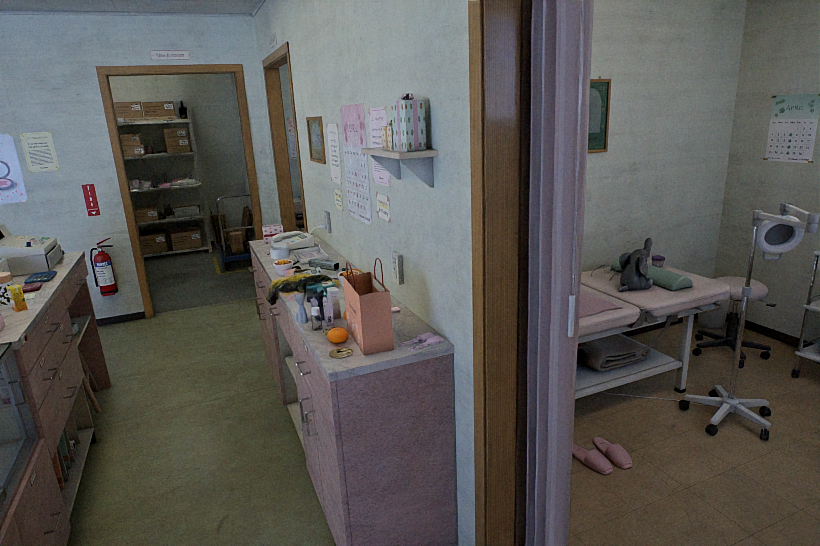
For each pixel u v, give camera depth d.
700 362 3.398
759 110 3.529
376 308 1.657
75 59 4.008
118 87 6.430
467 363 1.651
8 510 1.620
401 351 1.691
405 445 1.749
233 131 7.068
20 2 3.568
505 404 1.595
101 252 4.313
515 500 1.854
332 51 2.472
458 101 1.447
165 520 2.261
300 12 2.923
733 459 2.466
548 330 1.529
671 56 3.354
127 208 4.394
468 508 1.821
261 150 4.708
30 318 2.092
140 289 4.591
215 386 3.400
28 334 2.001
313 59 2.818
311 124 3.080
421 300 1.925
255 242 3.305
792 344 3.558
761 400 2.775
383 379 1.652
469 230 1.504
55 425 2.145
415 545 1.877
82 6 3.798
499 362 1.545
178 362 3.769
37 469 1.866
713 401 2.789
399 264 2.036
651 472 2.410
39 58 3.919
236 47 4.423
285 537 2.140
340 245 2.897
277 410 3.085
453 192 1.559
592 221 3.436
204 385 3.420
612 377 2.853
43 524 1.831
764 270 3.670
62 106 4.051
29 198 4.115
